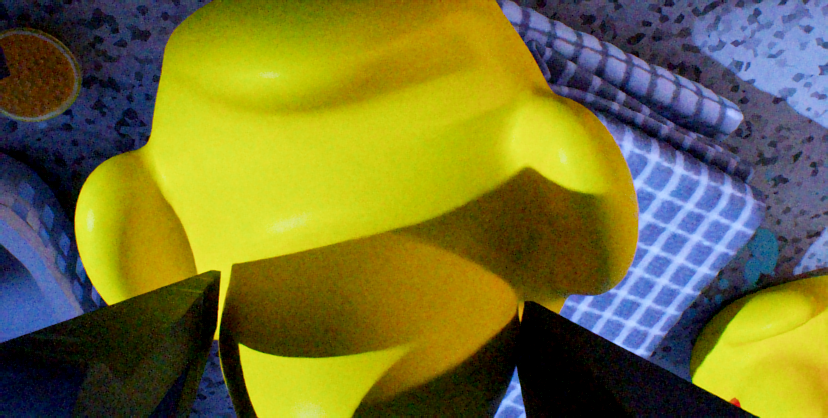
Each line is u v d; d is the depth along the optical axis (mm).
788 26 423
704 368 501
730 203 398
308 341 160
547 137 167
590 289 186
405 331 161
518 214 181
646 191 392
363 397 156
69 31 416
